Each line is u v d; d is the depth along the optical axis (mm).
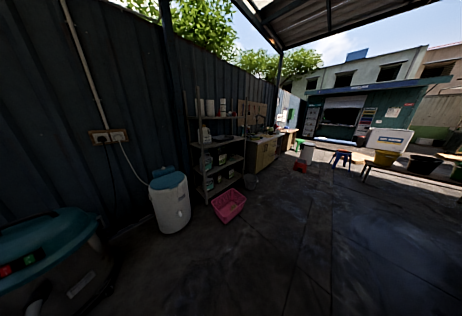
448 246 1121
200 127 1207
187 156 1474
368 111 4477
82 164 894
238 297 787
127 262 960
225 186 1809
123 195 1140
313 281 869
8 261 473
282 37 2488
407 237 1198
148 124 1177
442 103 4738
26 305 486
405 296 804
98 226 740
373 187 2029
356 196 1795
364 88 4022
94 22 806
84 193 950
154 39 1058
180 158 1528
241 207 1442
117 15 876
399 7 1707
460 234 1238
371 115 4420
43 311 554
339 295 804
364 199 1733
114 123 992
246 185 1875
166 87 1206
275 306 753
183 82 1342
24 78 672
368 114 4491
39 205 803
